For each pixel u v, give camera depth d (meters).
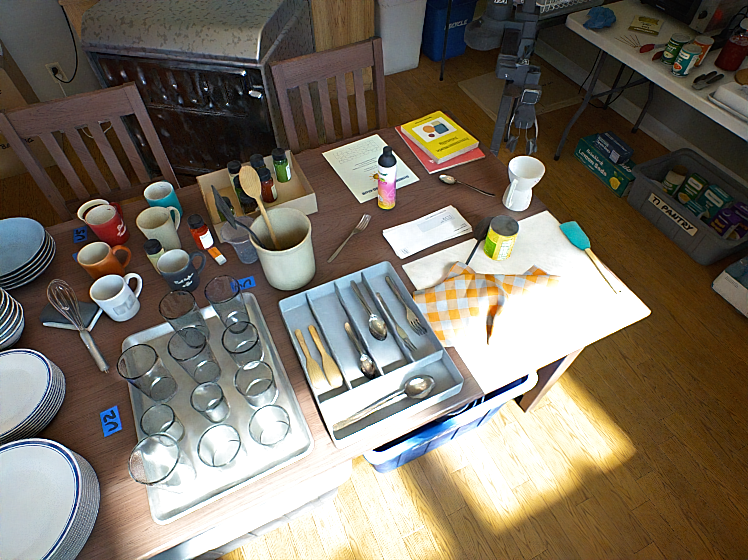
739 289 1.983
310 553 1.496
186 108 1.913
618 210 2.430
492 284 1.168
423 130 1.581
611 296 1.189
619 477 1.627
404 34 3.080
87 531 0.847
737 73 1.838
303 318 1.154
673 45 1.842
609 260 2.225
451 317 1.154
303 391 1.041
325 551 1.499
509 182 1.460
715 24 2.014
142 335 1.114
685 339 1.958
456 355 1.092
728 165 2.476
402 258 1.271
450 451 1.687
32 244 1.239
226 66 1.723
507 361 1.080
